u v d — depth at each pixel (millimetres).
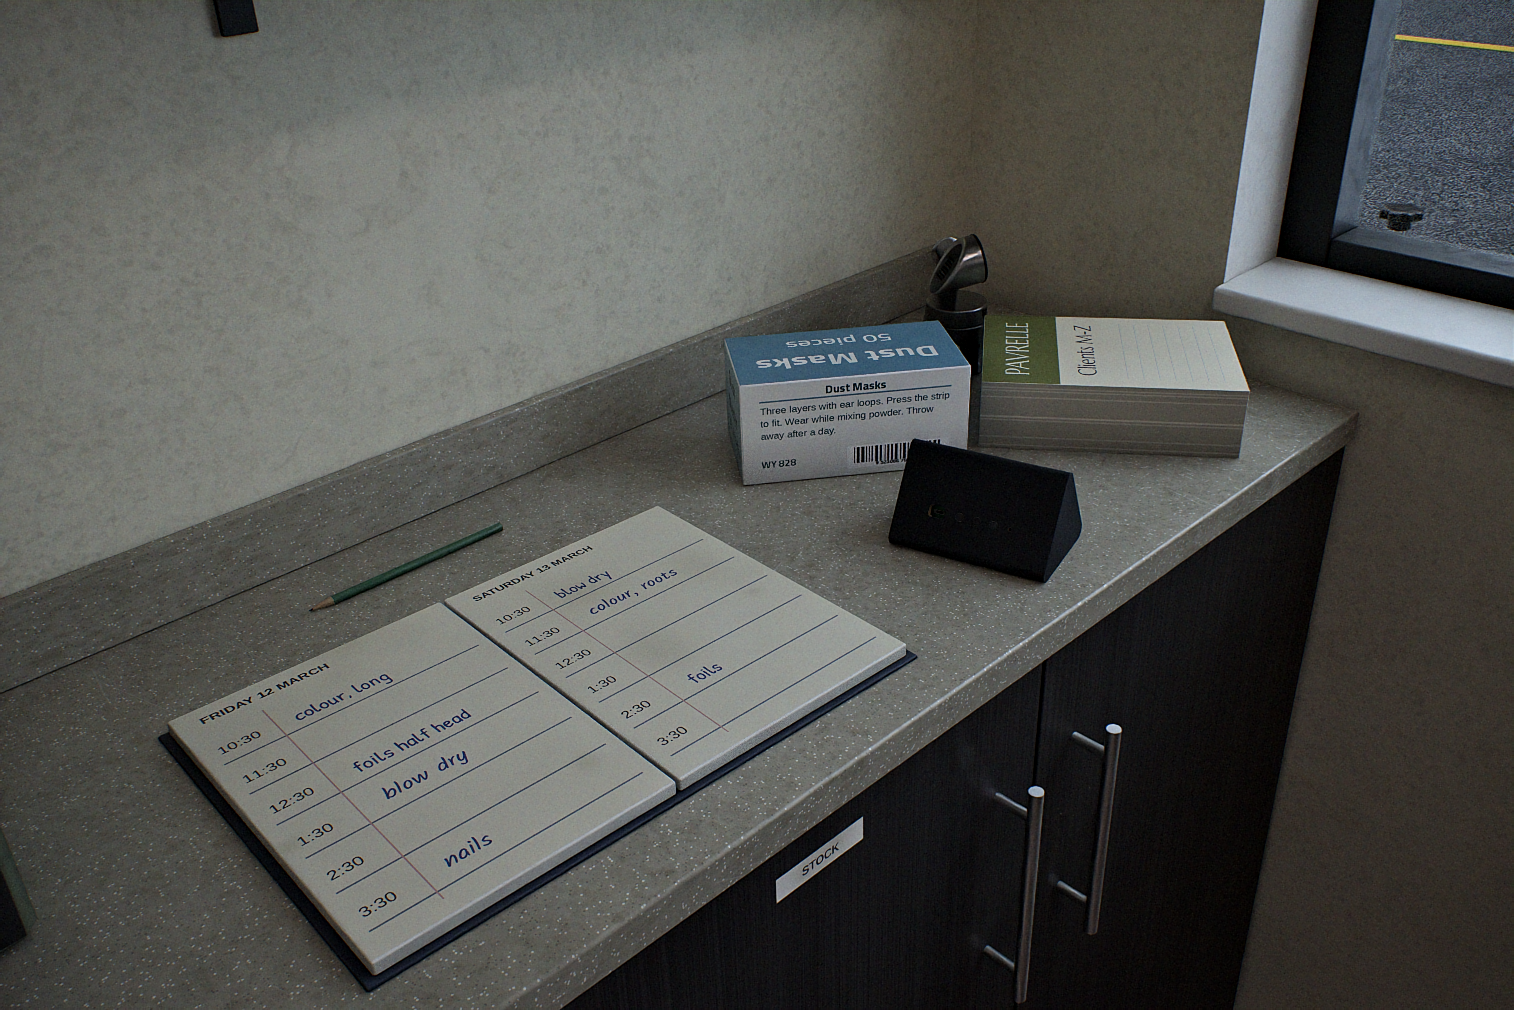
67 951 684
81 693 874
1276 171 1252
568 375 1133
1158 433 1104
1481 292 1185
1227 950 1457
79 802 782
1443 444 1160
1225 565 1097
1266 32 1152
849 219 1313
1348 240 1259
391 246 977
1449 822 1290
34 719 851
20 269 811
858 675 845
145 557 912
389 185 960
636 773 768
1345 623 1292
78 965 676
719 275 1216
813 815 779
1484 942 1311
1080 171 1322
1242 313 1227
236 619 943
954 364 1069
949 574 965
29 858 743
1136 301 1330
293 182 910
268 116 884
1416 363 1131
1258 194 1242
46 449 857
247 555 964
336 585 978
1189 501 1045
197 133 856
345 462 1011
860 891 859
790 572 974
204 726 818
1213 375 1102
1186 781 1200
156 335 881
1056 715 972
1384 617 1260
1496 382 1089
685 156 1142
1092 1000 1220
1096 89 1277
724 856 731
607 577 951
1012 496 956
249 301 917
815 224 1282
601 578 950
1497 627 1185
